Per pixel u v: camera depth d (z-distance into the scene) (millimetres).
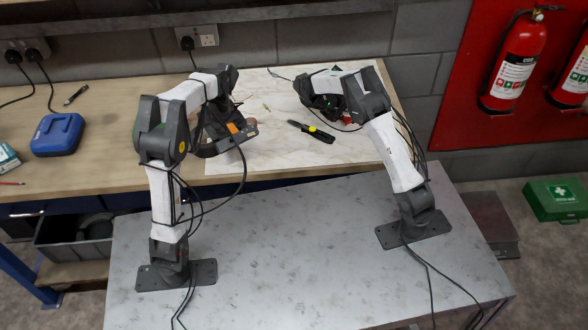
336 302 973
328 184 1209
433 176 1216
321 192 1190
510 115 1687
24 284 1772
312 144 1344
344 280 1009
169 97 832
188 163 1308
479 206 2184
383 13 1509
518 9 1522
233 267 1042
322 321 944
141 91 1560
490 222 2116
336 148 1329
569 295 1896
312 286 1001
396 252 1055
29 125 1453
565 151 2216
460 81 1761
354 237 1088
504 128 2009
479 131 2010
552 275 1962
